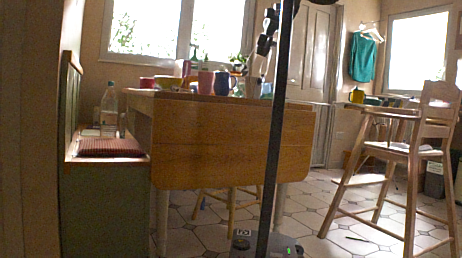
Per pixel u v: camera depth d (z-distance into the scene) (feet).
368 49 11.268
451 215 4.369
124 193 3.669
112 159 3.655
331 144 11.162
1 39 2.663
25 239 3.013
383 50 11.646
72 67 4.002
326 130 11.257
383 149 4.428
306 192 8.031
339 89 10.972
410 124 10.245
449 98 4.078
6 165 2.804
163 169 3.639
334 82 10.979
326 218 5.093
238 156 4.116
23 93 2.834
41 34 2.834
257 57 9.163
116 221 3.662
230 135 4.011
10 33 2.659
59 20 2.897
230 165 4.077
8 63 2.690
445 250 4.788
